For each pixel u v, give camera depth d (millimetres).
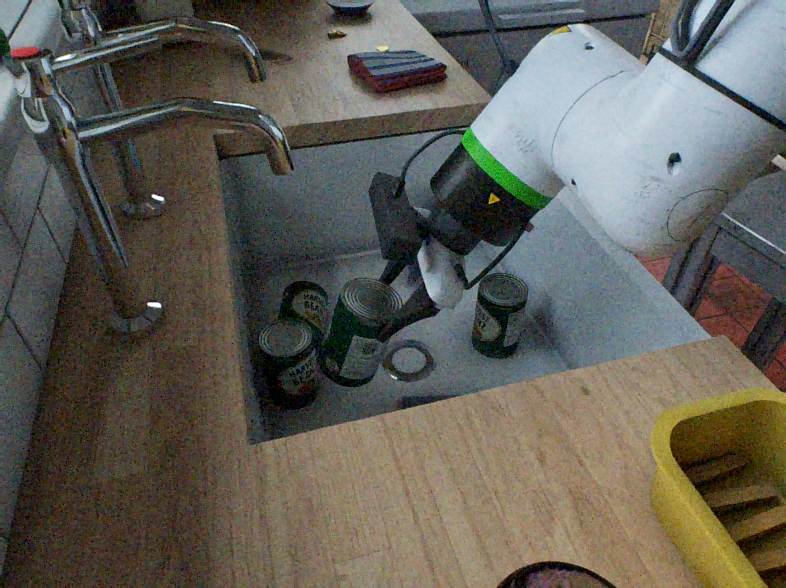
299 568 385
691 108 358
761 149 361
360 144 919
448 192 532
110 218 478
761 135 354
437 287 540
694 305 756
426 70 970
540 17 1517
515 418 476
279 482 432
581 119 426
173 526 406
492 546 397
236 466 441
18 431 436
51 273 562
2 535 391
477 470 440
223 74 1006
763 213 650
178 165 775
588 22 1617
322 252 1037
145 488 427
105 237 479
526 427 469
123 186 735
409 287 996
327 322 931
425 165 979
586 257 754
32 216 547
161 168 769
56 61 394
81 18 545
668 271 745
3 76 513
